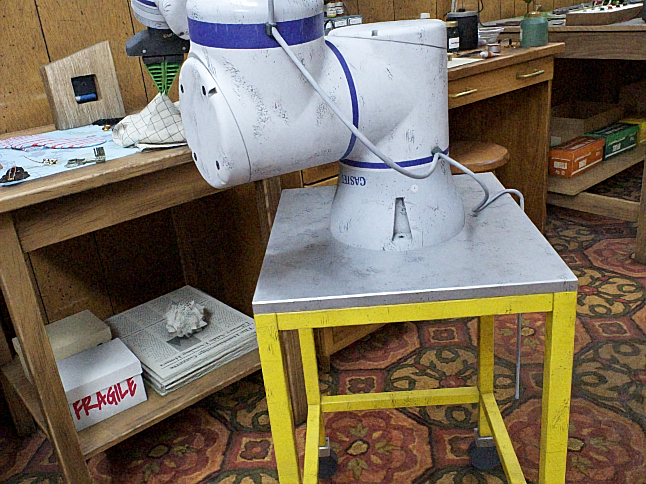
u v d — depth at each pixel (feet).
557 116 9.981
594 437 4.643
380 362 5.810
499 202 3.209
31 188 3.260
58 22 5.020
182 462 4.810
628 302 6.391
